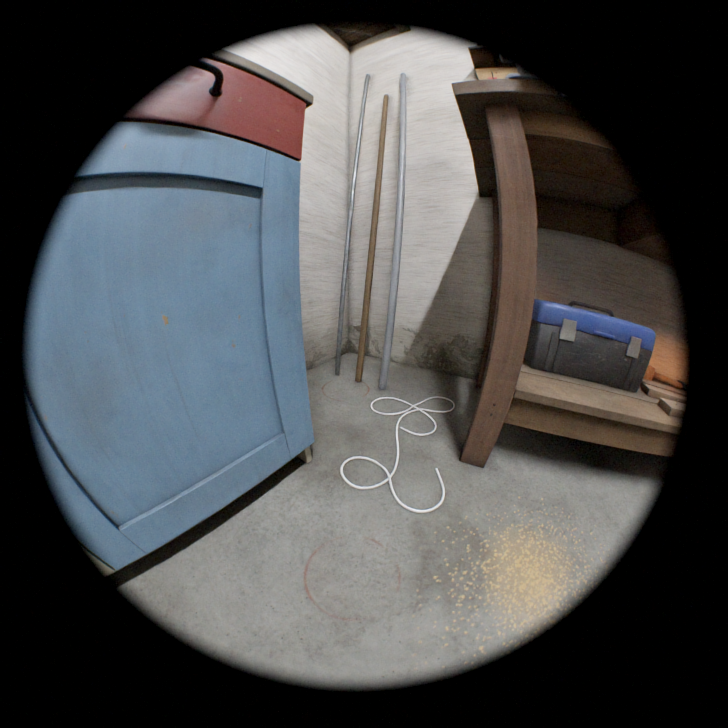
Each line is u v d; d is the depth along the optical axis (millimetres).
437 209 743
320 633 120
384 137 652
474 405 675
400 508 338
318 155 710
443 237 774
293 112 192
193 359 208
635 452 246
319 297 962
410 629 123
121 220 98
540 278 592
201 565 180
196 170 138
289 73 372
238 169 178
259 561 219
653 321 282
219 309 226
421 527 293
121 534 99
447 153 611
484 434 389
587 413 247
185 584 136
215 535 243
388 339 765
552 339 377
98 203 68
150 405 165
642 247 205
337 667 71
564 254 500
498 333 329
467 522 285
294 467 439
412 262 891
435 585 185
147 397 162
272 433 336
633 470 203
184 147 112
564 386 327
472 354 851
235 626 103
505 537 233
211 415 237
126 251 115
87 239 73
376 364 1067
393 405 703
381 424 604
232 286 234
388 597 176
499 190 246
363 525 306
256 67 98
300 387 366
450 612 136
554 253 525
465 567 203
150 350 161
